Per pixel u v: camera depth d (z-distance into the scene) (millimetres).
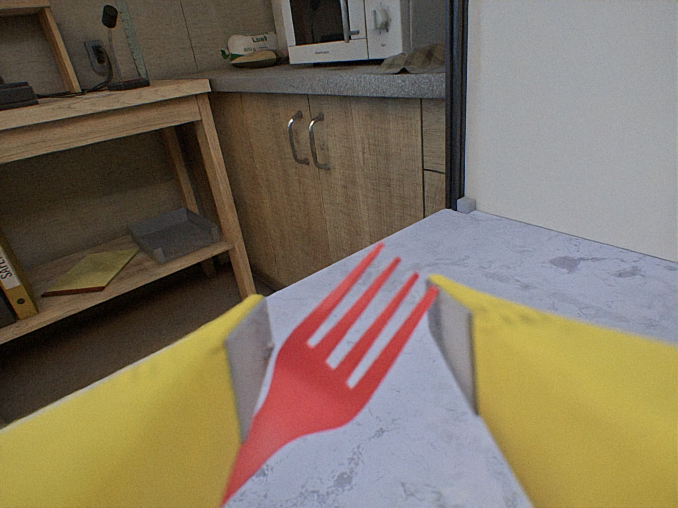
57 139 1130
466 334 78
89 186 1667
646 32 367
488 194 560
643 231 429
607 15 384
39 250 1619
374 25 917
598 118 423
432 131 785
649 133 393
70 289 1394
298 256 1416
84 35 1516
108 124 1198
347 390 106
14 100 1103
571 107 439
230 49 1697
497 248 483
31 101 1127
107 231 1758
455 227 545
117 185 1732
